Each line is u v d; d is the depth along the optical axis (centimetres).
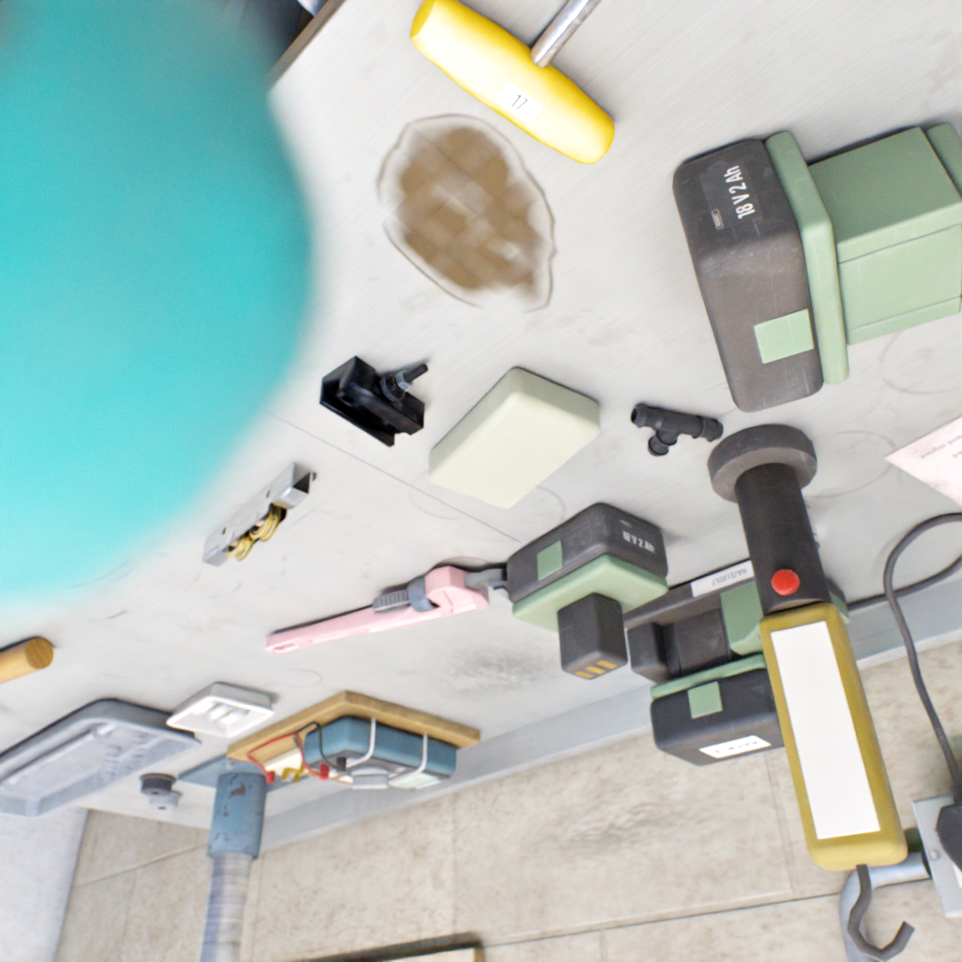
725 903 83.5
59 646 85.9
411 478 63.3
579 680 95.9
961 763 73.7
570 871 97.5
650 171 42.4
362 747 97.8
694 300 49.4
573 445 55.7
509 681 95.9
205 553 68.3
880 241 37.9
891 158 39.3
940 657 78.3
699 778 90.6
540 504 66.5
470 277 47.5
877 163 39.4
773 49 37.5
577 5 34.2
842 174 39.9
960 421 58.7
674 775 92.8
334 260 46.5
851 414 58.2
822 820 46.6
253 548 71.2
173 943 149.6
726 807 87.3
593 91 38.9
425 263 46.7
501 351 52.5
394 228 44.8
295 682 94.8
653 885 89.6
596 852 96.1
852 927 44.8
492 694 99.0
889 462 62.8
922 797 74.8
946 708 76.3
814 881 78.5
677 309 49.9
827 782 47.4
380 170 42.0
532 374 53.7
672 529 69.9
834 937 75.4
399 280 47.7
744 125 40.5
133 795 129.1
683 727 72.8
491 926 102.4
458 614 82.0
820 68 38.2
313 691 97.1
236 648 87.2
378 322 50.3
